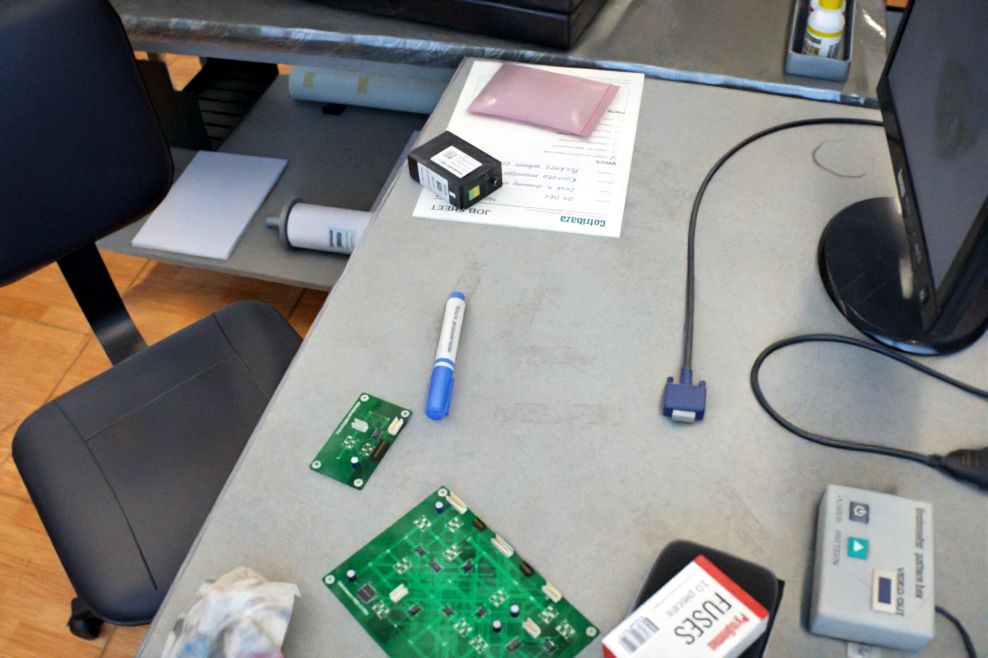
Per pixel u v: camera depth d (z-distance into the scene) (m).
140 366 1.220
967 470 0.679
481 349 0.808
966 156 0.638
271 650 0.593
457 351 0.807
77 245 1.177
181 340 1.252
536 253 0.886
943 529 0.663
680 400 0.739
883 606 0.591
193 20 1.244
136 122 1.139
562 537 0.679
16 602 1.468
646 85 1.073
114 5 1.294
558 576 0.657
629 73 1.089
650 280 0.855
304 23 1.216
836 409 0.744
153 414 1.153
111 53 1.077
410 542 0.680
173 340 1.256
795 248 0.875
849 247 0.852
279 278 1.658
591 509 0.694
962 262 0.616
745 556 0.660
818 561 0.633
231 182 1.839
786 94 1.070
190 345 1.240
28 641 1.420
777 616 0.626
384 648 0.624
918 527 0.631
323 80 1.962
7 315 1.935
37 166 1.074
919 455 0.701
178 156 1.927
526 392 0.773
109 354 1.334
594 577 0.655
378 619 0.639
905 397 0.748
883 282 0.817
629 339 0.807
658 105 1.044
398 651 0.622
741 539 0.669
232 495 0.716
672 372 0.780
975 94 0.634
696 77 1.090
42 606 1.462
